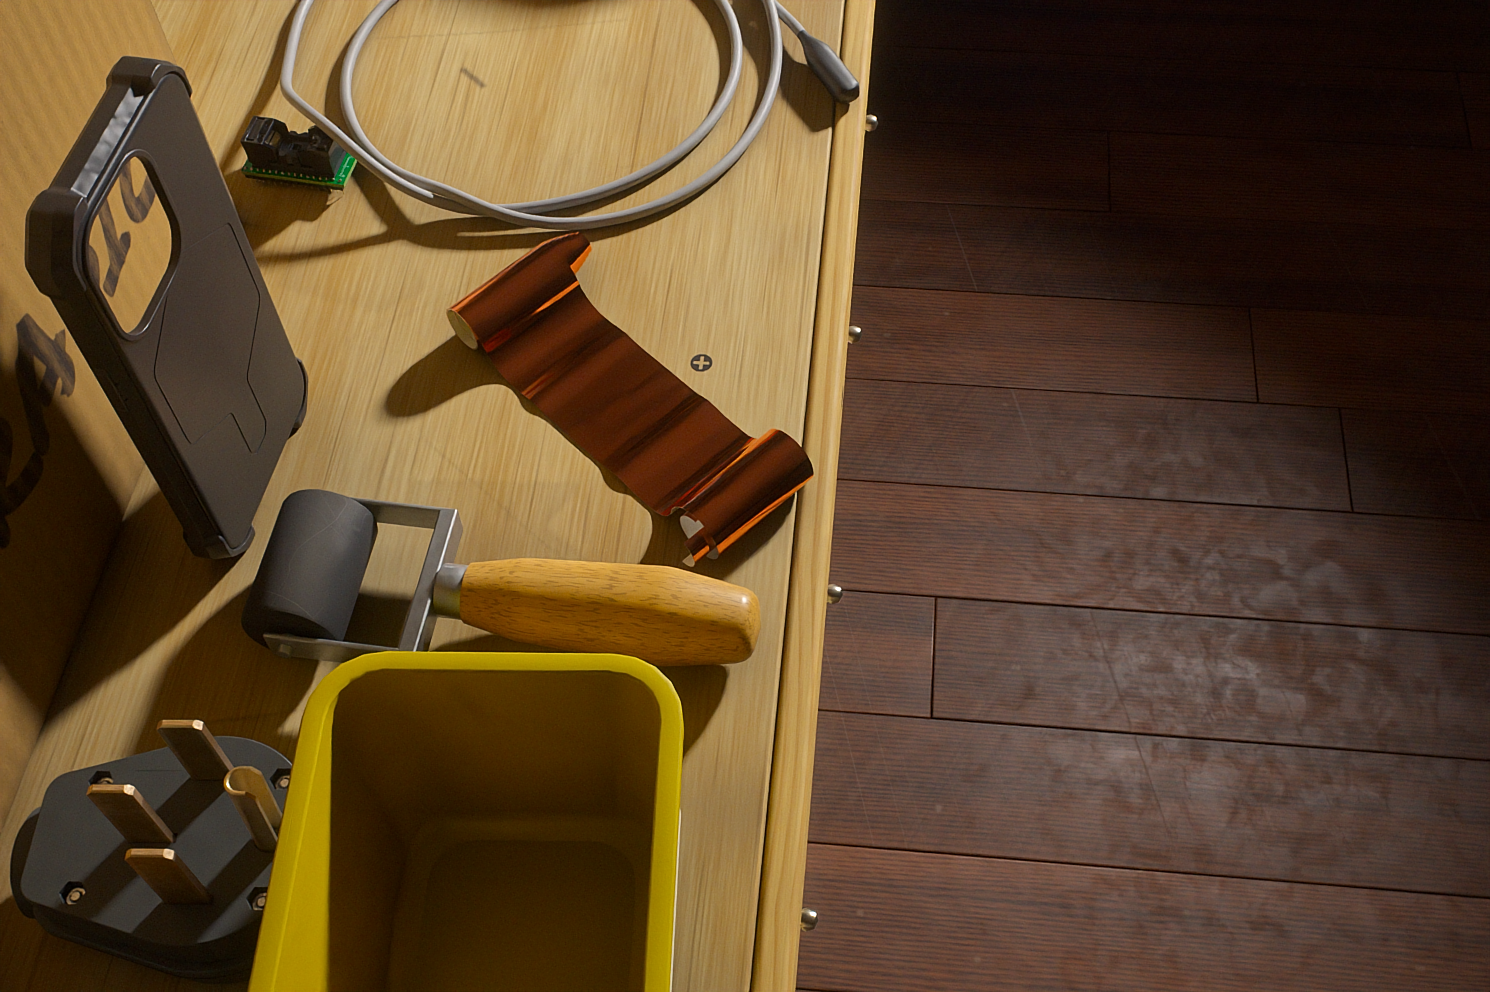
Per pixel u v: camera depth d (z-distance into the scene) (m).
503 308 0.570
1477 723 1.469
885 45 1.988
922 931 1.377
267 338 0.526
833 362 0.573
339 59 0.667
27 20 0.461
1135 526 1.595
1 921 0.468
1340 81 1.932
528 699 0.423
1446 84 1.924
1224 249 1.790
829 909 1.390
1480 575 1.554
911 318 1.748
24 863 0.445
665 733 0.402
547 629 0.492
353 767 0.427
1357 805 1.429
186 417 0.480
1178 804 1.434
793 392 0.566
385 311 0.591
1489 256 1.775
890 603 1.554
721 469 0.529
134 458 0.546
